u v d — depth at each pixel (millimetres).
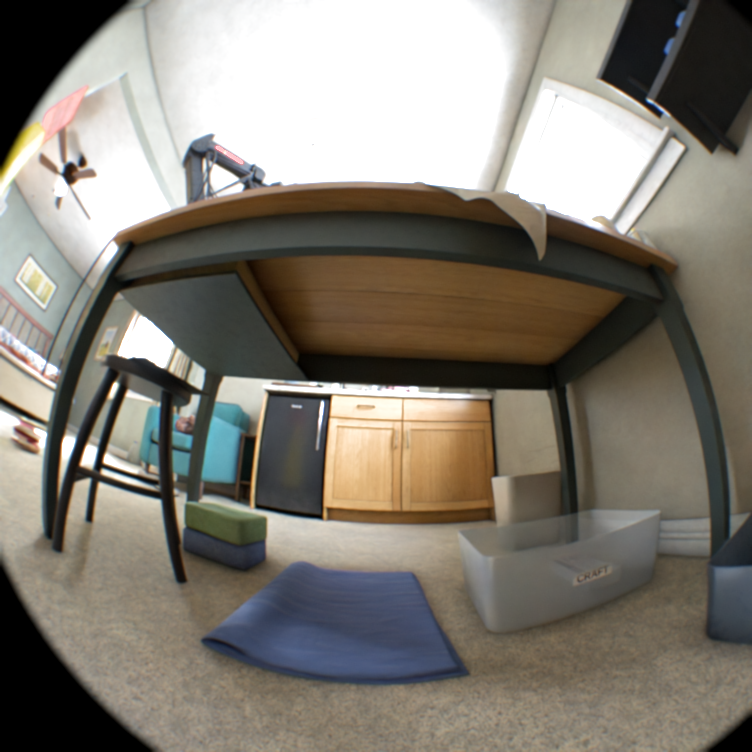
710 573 129
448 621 350
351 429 1718
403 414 1805
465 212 426
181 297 402
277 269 526
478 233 423
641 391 627
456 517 1621
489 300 661
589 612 287
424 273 573
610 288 443
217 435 1430
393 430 1756
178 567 267
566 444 872
